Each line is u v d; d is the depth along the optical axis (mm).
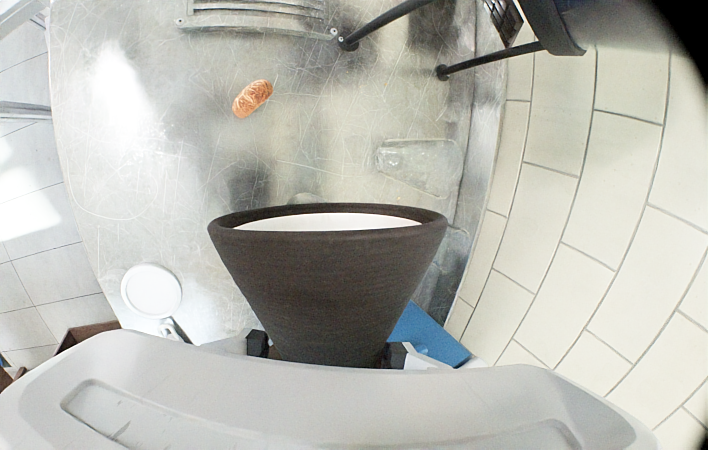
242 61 186
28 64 353
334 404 59
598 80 135
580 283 229
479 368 78
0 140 414
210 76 182
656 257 121
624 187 150
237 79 194
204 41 161
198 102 190
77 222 181
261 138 234
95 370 50
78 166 160
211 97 193
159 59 152
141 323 265
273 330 99
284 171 261
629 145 129
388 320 94
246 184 251
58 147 140
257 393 60
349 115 258
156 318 264
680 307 89
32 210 629
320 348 94
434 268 468
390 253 67
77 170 161
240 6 144
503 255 356
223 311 312
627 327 159
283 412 54
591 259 210
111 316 1037
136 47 135
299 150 256
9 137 439
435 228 73
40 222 672
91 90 134
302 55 204
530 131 257
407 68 252
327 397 62
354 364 106
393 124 285
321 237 62
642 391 123
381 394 64
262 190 261
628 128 123
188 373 63
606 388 178
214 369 68
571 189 223
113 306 238
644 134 106
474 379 70
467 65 222
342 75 231
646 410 110
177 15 127
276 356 161
